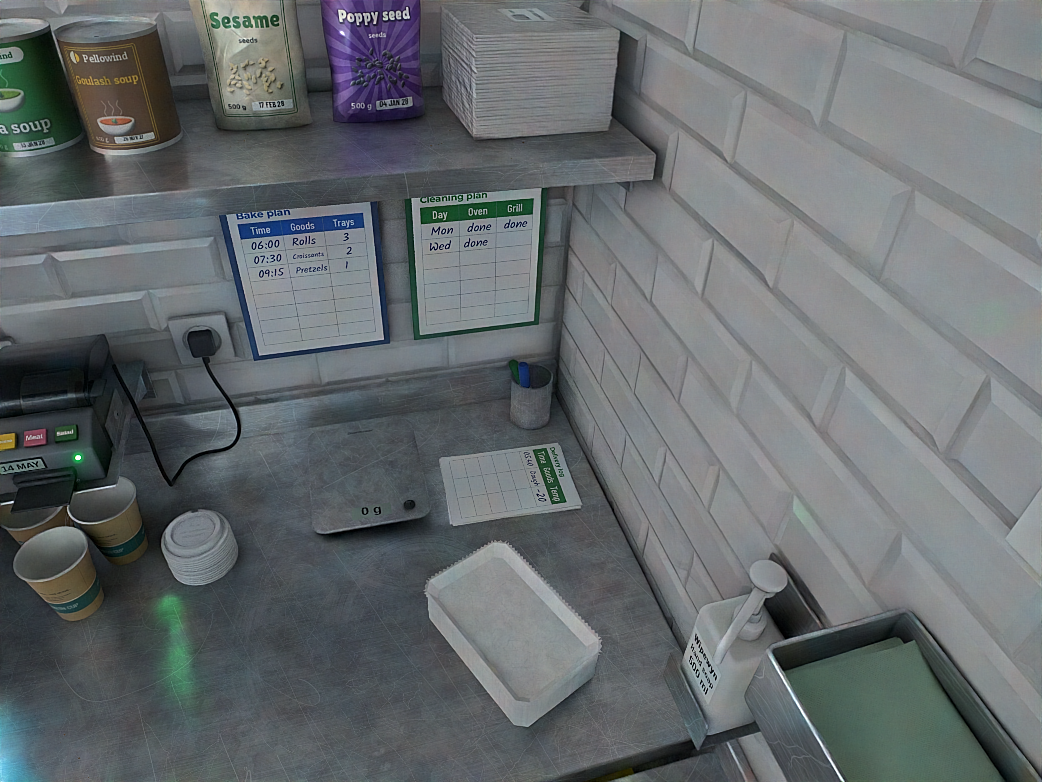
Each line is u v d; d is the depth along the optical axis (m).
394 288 1.141
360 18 0.756
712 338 0.755
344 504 1.087
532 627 0.889
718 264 0.721
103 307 1.026
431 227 1.068
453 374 1.273
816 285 0.576
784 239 0.614
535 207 1.094
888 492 0.529
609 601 0.994
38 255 0.957
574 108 0.806
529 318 1.224
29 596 0.959
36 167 0.706
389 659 0.912
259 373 1.171
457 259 1.114
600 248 1.036
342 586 0.997
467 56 0.766
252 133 0.795
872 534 0.552
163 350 1.096
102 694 0.856
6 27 0.710
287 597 0.979
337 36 0.763
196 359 1.107
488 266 1.137
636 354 0.965
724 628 0.682
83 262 0.977
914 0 0.437
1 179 0.681
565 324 1.245
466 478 1.165
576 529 1.094
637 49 0.823
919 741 0.459
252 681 0.880
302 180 0.696
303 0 0.856
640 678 0.904
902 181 0.477
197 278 1.040
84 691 0.857
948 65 0.426
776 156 0.602
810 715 0.472
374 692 0.876
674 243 0.807
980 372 0.437
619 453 1.083
